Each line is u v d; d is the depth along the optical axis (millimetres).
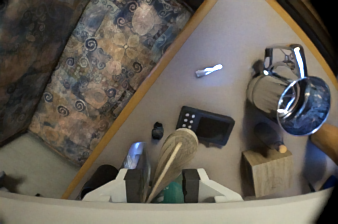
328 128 330
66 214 59
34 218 55
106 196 82
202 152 437
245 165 426
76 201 68
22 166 669
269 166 358
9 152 671
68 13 520
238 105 385
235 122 400
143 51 622
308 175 429
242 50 345
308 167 420
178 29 589
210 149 431
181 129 171
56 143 802
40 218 56
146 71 652
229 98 382
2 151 650
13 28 362
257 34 330
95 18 589
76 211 61
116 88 673
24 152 724
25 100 623
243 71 359
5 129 602
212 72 367
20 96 576
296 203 59
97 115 730
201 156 441
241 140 414
